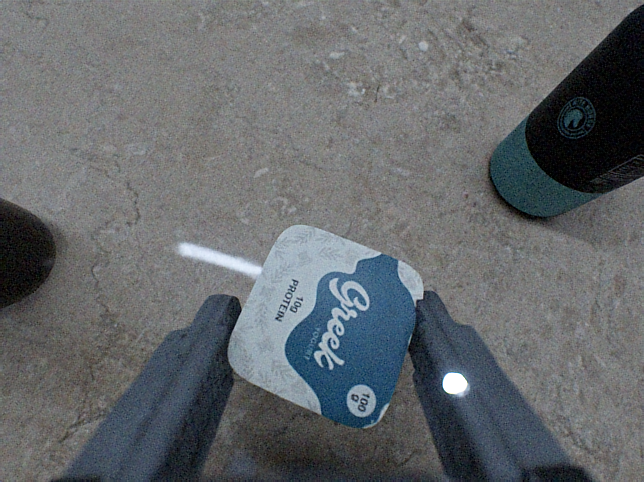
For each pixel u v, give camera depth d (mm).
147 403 70
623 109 106
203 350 88
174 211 174
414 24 223
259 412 146
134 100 194
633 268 175
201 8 219
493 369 79
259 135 191
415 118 199
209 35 212
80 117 189
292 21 219
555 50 221
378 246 173
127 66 202
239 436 143
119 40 208
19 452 138
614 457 147
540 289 169
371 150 191
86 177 178
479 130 198
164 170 181
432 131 196
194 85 200
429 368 97
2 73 196
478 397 72
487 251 174
